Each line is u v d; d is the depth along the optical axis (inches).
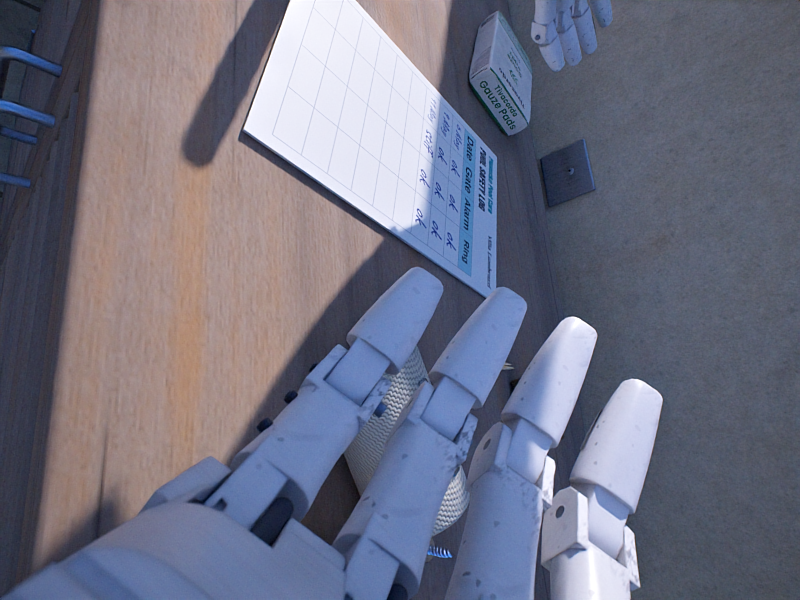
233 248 6.83
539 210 17.33
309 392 2.99
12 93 34.31
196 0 7.38
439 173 11.89
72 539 4.62
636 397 3.95
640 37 16.62
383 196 9.80
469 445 3.34
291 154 8.03
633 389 4.01
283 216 7.71
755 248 13.37
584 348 4.13
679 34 15.68
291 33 8.77
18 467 9.29
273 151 7.79
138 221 5.86
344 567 2.26
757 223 13.42
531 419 3.70
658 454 14.44
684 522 13.72
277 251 7.44
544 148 18.85
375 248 9.36
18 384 10.65
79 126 5.94
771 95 13.59
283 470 2.42
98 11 6.18
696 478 13.65
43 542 4.46
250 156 7.47
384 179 9.97
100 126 5.78
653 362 14.89
